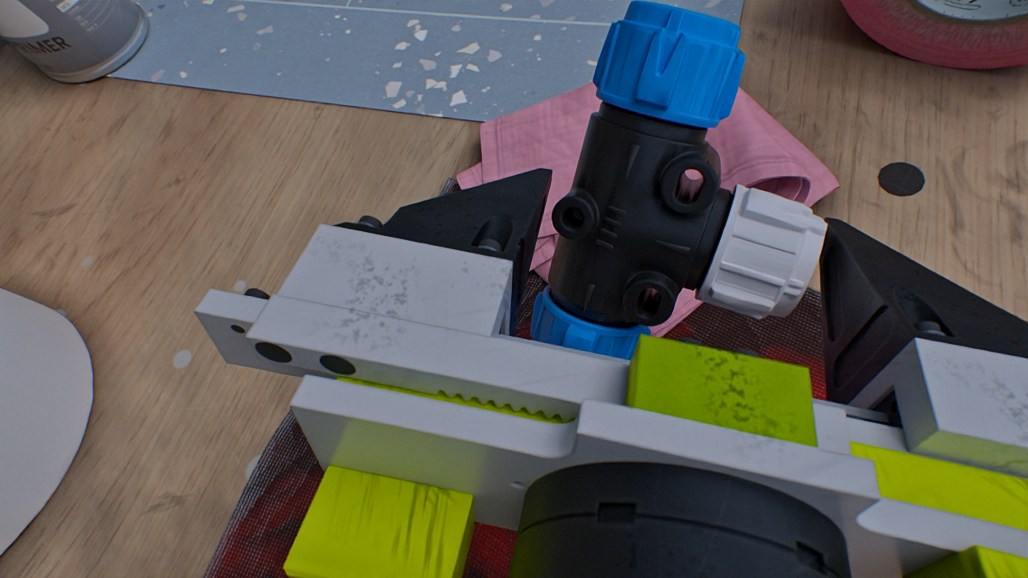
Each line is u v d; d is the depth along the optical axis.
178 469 0.280
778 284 0.162
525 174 0.176
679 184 0.174
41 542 0.276
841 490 0.088
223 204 0.345
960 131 0.285
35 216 0.364
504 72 0.351
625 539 0.086
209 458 0.279
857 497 0.088
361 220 0.136
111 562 0.266
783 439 0.092
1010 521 0.108
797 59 0.320
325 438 0.110
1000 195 0.269
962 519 0.098
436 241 0.132
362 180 0.336
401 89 0.359
